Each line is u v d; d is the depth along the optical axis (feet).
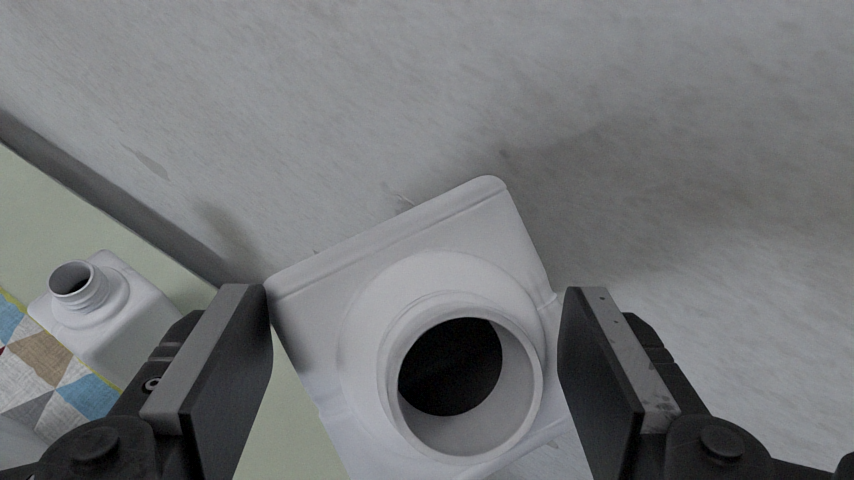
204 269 1.804
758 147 0.398
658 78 0.404
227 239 1.386
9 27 1.176
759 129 0.388
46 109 1.492
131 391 0.265
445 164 0.630
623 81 0.422
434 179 0.665
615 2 0.382
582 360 0.319
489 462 0.370
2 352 1.332
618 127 0.456
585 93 0.450
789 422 0.606
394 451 0.347
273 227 1.123
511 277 0.357
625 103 0.435
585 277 0.631
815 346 0.504
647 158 0.461
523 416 0.288
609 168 0.493
